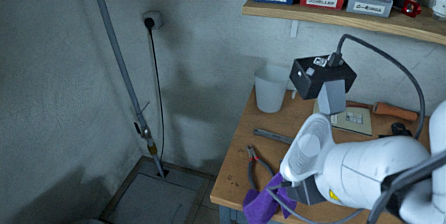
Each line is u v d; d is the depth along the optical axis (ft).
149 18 2.917
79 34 3.392
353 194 0.678
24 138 2.828
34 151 3.005
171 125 4.587
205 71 3.417
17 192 2.797
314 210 1.857
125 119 4.933
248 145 2.408
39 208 3.180
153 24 2.980
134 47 3.549
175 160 5.463
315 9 1.722
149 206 4.810
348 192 0.701
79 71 3.547
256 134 2.510
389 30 1.544
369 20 1.559
